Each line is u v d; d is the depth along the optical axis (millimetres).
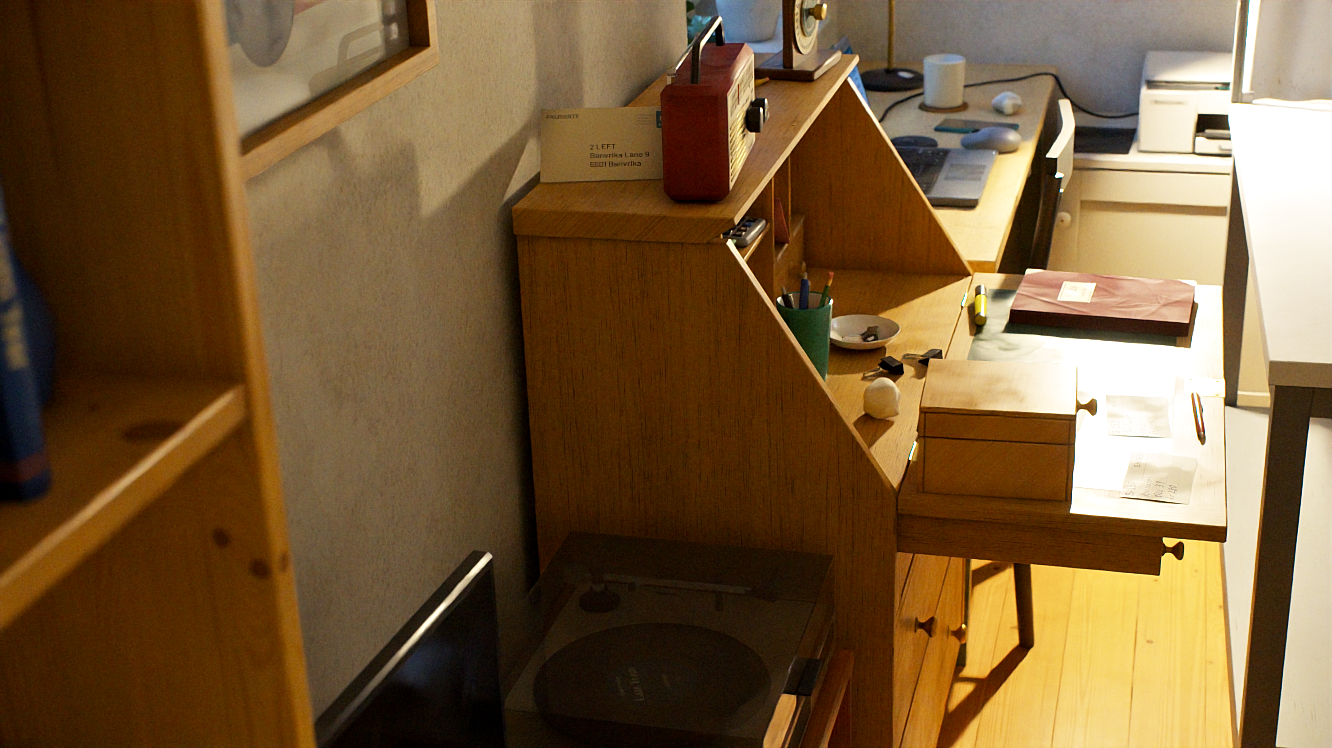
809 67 2636
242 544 972
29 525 789
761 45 3732
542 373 2192
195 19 864
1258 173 3002
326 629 1758
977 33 4112
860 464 2127
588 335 2157
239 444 948
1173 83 3763
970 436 2104
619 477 2217
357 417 1794
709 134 2062
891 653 2210
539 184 2196
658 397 2163
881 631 2202
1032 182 4118
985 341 2575
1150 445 2242
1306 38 3367
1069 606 3367
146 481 846
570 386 2188
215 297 919
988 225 3038
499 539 2214
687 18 3070
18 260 883
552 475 2241
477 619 1624
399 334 1880
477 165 2061
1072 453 2086
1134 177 3749
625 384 2168
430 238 1943
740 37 3760
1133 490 2130
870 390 2326
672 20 2815
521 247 2137
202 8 863
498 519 2206
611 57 2524
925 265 2841
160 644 1012
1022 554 2139
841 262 2875
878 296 2759
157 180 902
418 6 1820
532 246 2133
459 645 1593
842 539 2170
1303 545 3056
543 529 2273
